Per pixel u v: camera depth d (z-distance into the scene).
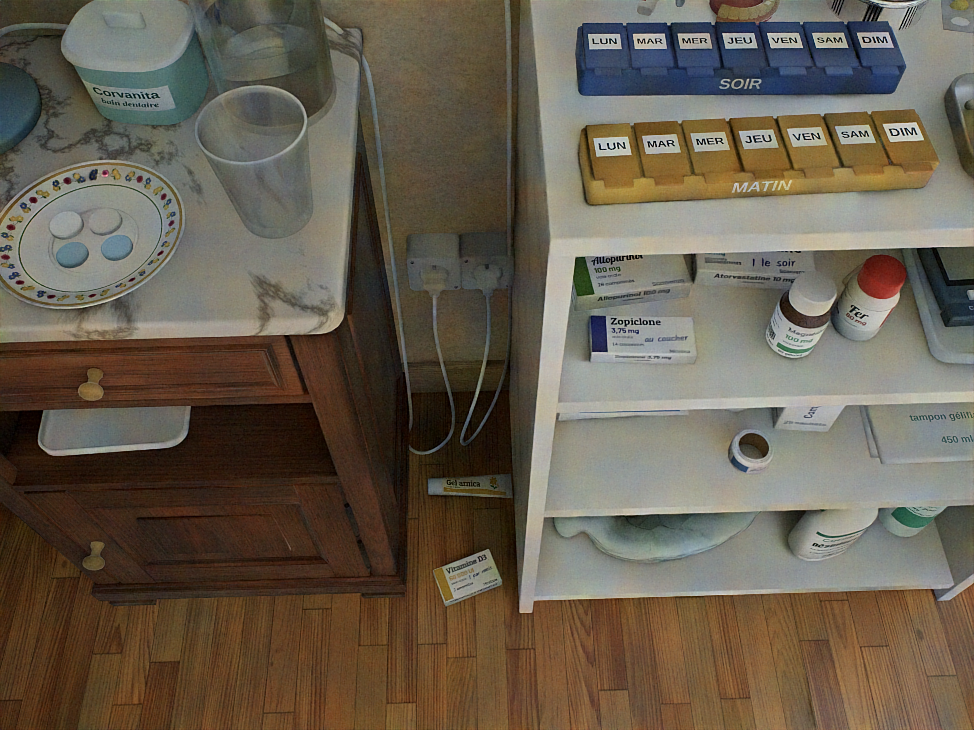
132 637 1.218
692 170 0.579
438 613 1.234
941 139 0.598
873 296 0.725
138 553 1.077
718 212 0.565
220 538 1.038
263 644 1.213
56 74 0.785
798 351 0.752
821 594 1.246
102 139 0.742
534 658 1.201
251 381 0.739
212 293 0.657
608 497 0.947
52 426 0.927
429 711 1.166
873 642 1.211
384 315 1.085
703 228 0.558
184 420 0.919
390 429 1.120
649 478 0.959
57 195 0.692
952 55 0.643
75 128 0.749
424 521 1.306
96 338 0.654
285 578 1.155
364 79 0.908
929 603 1.239
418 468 1.352
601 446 0.979
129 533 1.028
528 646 1.210
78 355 0.694
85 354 0.691
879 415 0.990
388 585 1.165
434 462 1.357
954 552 1.190
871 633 1.217
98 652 1.208
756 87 0.614
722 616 1.230
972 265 0.791
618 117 0.611
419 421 1.394
